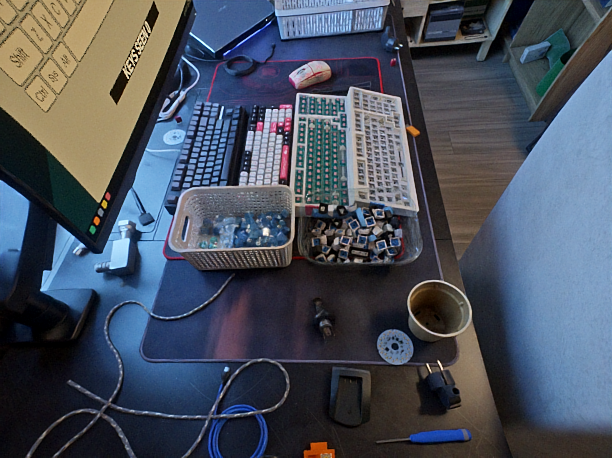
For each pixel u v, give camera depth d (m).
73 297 0.671
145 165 0.884
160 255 0.732
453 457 0.517
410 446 0.525
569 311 0.591
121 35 0.581
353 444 0.529
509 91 2.134
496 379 0.802
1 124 0.382
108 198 0.530
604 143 0.641
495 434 0.530
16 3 0.423
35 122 0.415
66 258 0.740
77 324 0.641
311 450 0.518
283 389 0.575
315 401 0.563
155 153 0.907
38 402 0.591
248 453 0.530
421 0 2.007
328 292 0.662
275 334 0.622
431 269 0.679
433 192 0.789
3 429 0.577
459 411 0.547
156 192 0.832
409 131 0.892
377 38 1.150
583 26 2.083
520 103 2.068
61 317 0.643
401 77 1.029
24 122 0.403
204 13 1.146
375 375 0.580
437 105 2.107
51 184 0.429
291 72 1.066
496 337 0.857
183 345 0.621
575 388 0.542
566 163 0.741
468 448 0.522
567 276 0.620
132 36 0.611
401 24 1.192
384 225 0.699
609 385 0.489
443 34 2.171
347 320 0.630
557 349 0.599
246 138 0.885
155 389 0.586
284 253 0.635
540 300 0.689
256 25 1.182
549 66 2.083
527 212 0.864
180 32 0.801
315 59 1.105
